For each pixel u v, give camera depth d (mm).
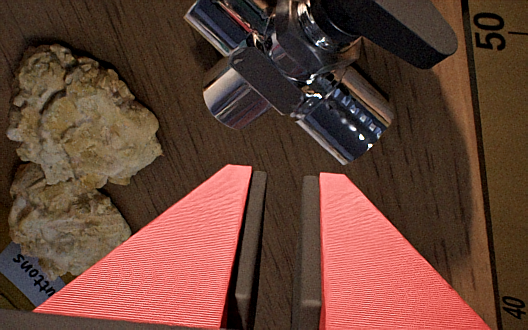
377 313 71
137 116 264
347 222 91
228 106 214
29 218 317
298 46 188
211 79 217
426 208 239
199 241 83
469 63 194
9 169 352
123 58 259
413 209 242
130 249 80
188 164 283
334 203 96
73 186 319
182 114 264
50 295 383
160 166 292
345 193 99
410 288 76
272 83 200
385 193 243
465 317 72
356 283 77
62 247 319
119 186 317
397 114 218
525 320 251
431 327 70
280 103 204
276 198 272
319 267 83
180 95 258
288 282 306
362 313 71
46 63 261
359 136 202
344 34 184
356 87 202
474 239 238
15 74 280
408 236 252
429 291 76
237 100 211
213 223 88
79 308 69
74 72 257
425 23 179
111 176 271
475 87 198
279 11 192
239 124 219
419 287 77
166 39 242
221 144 266
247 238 88
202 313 69
